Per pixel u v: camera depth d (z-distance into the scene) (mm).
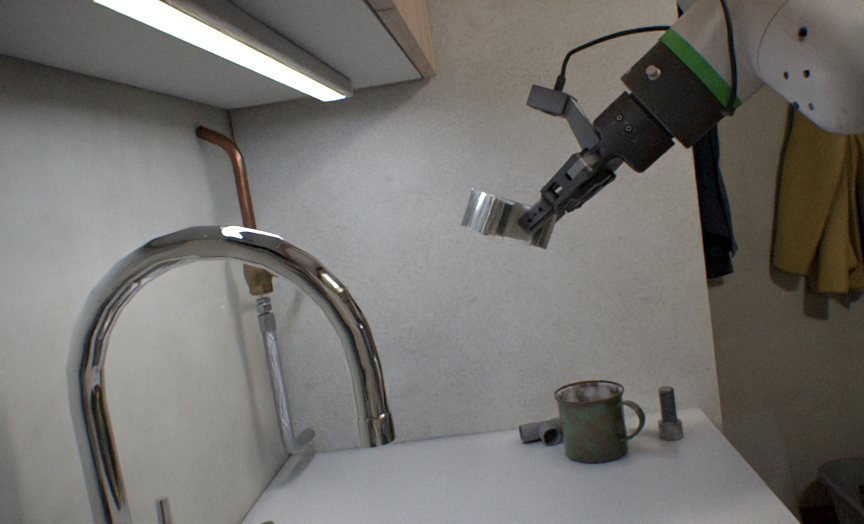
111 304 461
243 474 894
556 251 1008
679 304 1005
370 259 1027
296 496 917
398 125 1001
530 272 1014
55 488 544
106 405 482
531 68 980
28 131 571
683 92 673
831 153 2008
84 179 639
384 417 459
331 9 554
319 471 990
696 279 999
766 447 2300
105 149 681
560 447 948
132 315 688
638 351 1017
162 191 784
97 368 472
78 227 620
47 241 576
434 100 994
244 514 881
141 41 565
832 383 2272
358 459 1014
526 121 989
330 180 1017
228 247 449
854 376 2264
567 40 972
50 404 552
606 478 835
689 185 984
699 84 669
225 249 450
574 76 977
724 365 2288
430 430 1052
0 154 535
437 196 1010
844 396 2274
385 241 1022
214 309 877
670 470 831
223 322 898
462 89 989
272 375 924
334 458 1032
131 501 642
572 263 1008
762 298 2254
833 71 550
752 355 2278
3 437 498
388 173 1010
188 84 770
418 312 1032
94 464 474
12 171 546
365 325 456
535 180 998
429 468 943
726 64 658
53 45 538
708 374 1014
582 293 1012
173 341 762
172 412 739
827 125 578
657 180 986
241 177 896
